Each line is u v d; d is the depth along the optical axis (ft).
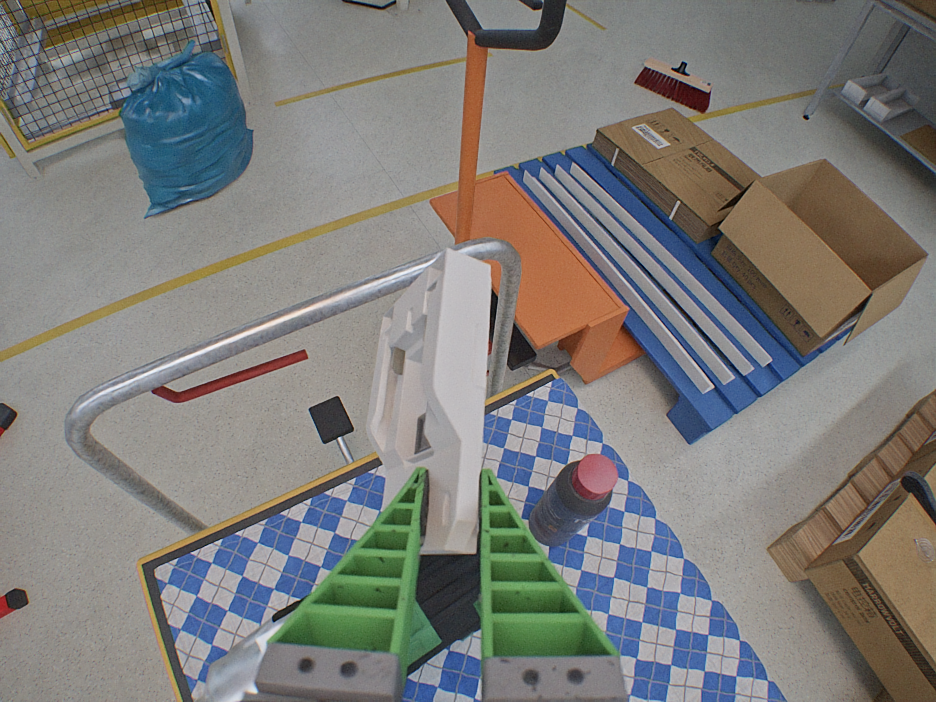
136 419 4.587
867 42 11.698
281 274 5.659
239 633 1.489
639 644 1.543
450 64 8.462
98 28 8.220
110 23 8.280
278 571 1.609
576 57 8.936
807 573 3.638
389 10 9.617
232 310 5.351
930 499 3.234
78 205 6.163
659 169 5.875
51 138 6.218
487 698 0.378
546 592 0.485
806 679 3.619
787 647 3.775
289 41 8.770
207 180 6.053
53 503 4.056
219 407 4.726
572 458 1.896
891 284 4.084
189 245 5.836
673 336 4.924
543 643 0.464
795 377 5.309
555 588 0.484
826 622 3.884
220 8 6.169
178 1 8.682
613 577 1.663
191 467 4.382
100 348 4.985
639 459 4.697
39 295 5.314
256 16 9.412
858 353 5.557
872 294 3.934
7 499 4.013
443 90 7.956
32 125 7.230
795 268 4.474
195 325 5.218
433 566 0.894
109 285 5.447
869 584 3.071
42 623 3.486
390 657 0.410
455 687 1.453
